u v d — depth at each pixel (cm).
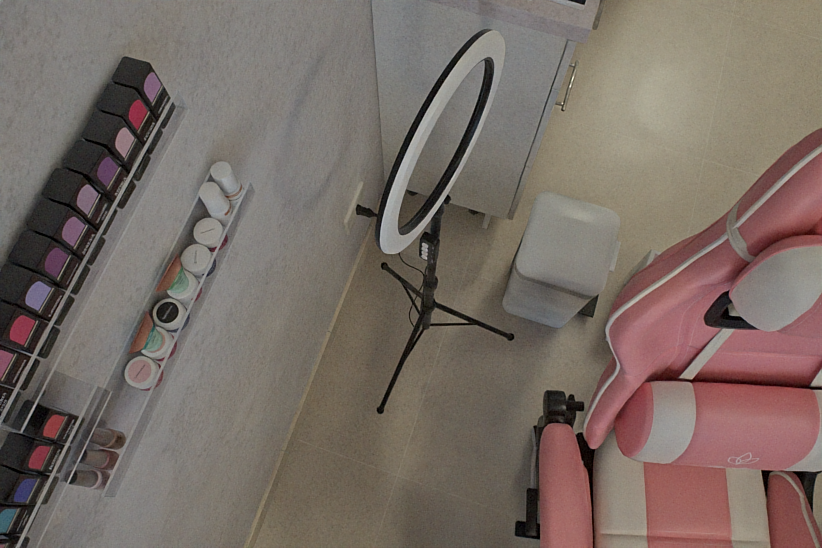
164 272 72.5
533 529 121.8
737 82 211.6
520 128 141.1
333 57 109.7
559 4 109.9
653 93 210.0
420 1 115.5
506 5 109.8
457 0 112.2
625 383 95.9
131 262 67.4
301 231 123.4
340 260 164.1
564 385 178.3
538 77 123.8
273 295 118.8
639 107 208.2
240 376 114.6
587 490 122.7
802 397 98.2
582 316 184.9
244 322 107.8
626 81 211.5
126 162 54.1
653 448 101.1
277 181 102.2
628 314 83.4
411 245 192.1
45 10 45.4
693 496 120.9
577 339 182.6
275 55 86.4
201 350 93.4
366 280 188.5
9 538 54.5
